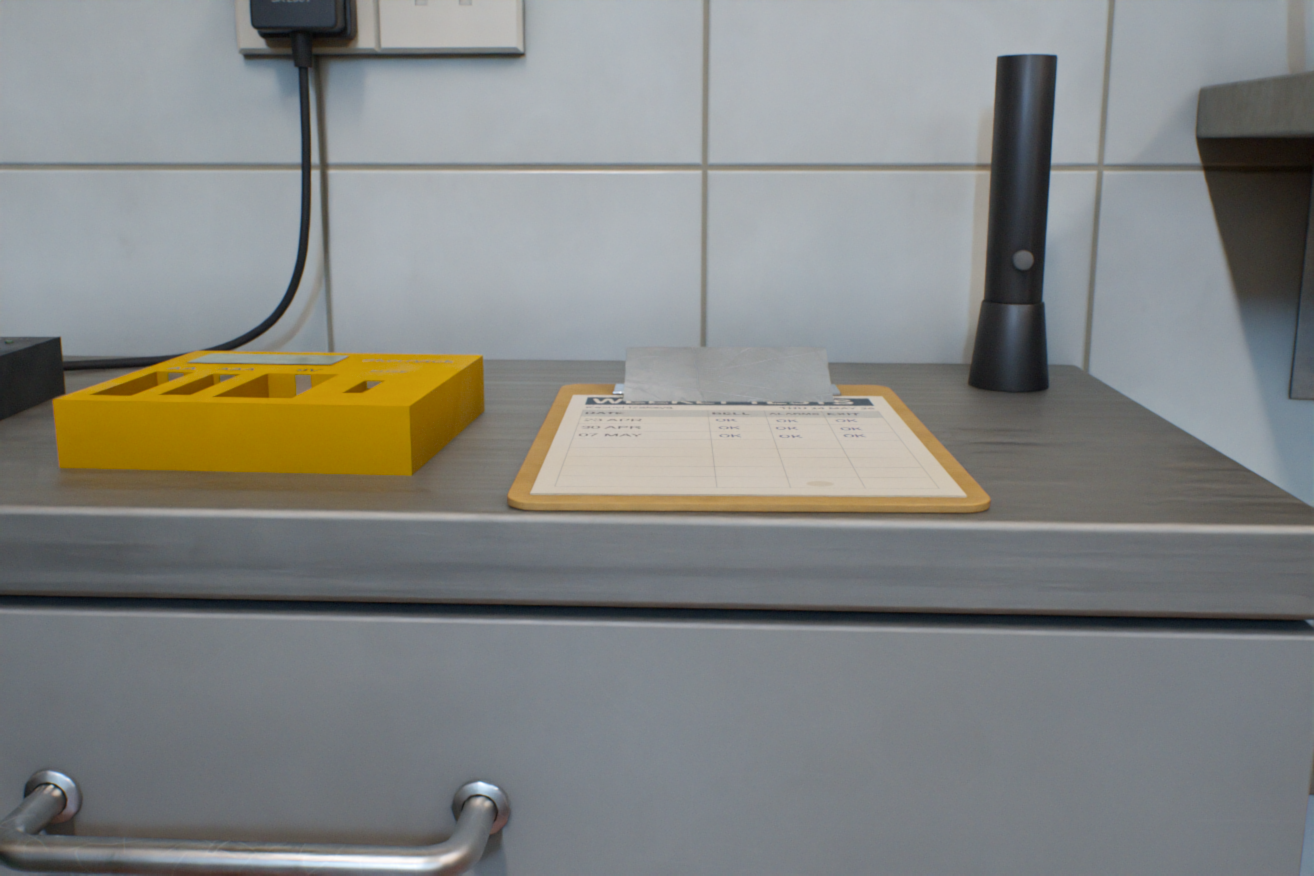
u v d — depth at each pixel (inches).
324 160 26.73
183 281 27.42
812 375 22.49
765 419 20.37
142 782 16.53
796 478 16.64
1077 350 26.67
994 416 21.32
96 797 16.61
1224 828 15.84
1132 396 26.80
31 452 18.70
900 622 15.73
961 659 15.59
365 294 27.26
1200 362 26.58
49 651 16.23
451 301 27.19
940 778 15.92
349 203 26.88
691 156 26.30
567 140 26.38
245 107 26.60
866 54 25.71
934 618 15.87
